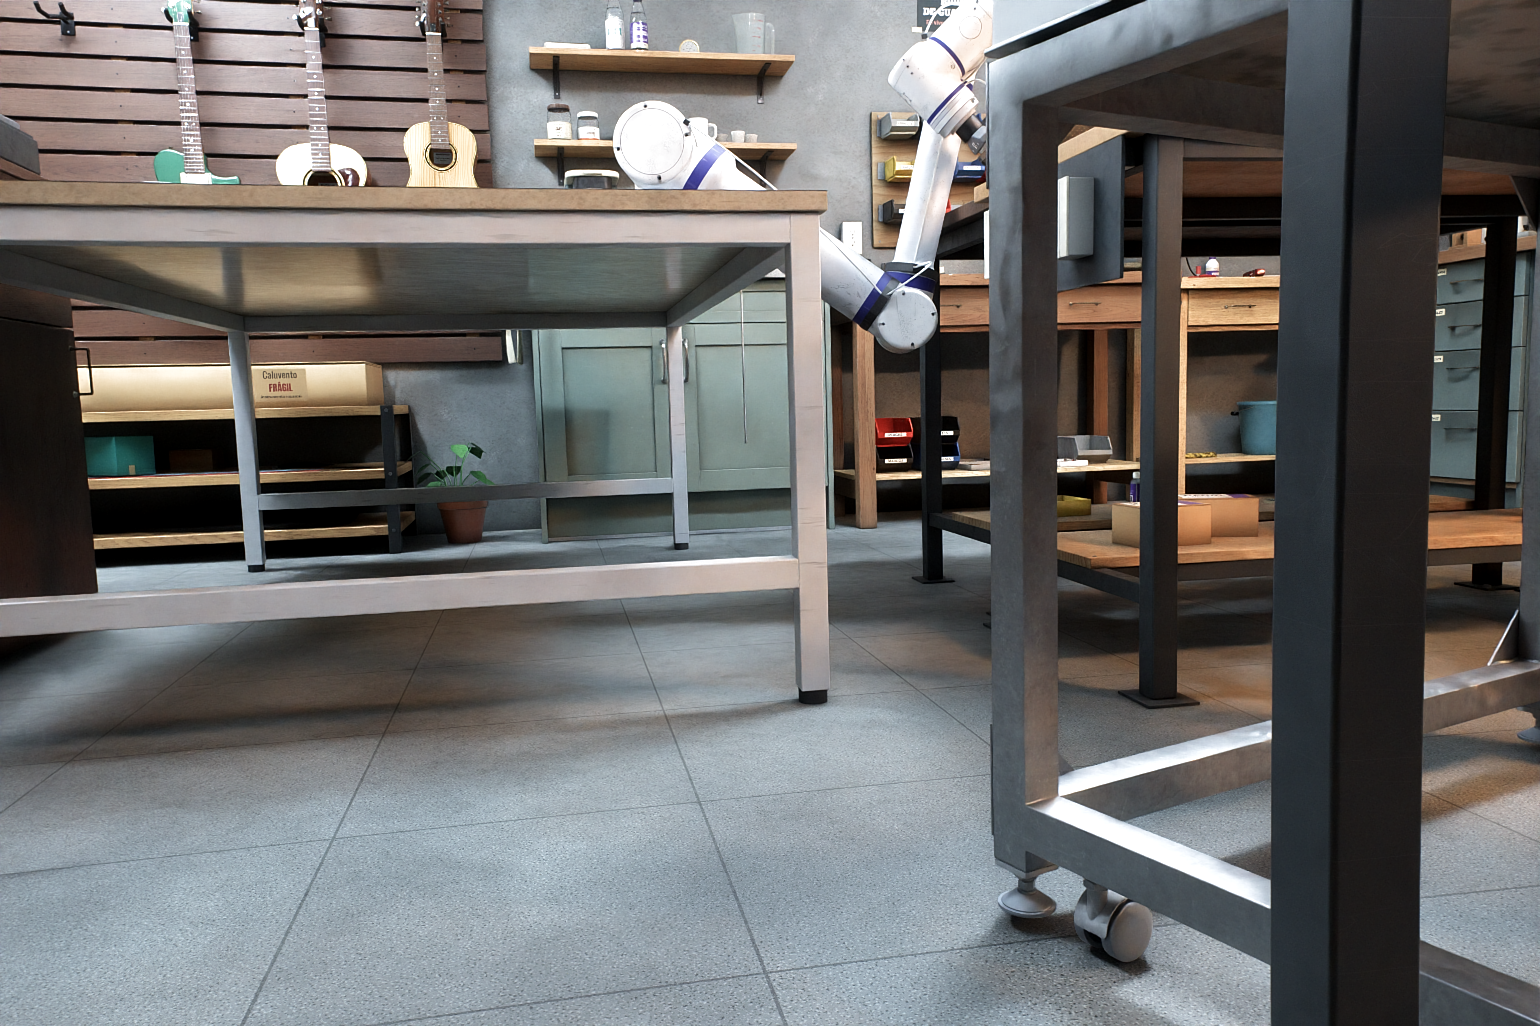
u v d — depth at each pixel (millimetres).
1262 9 722
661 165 2235
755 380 3843
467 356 4058
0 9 3694
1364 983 458
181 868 1177
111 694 1914
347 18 3882
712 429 3831
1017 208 916
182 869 1174
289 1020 879
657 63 4013
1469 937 962
